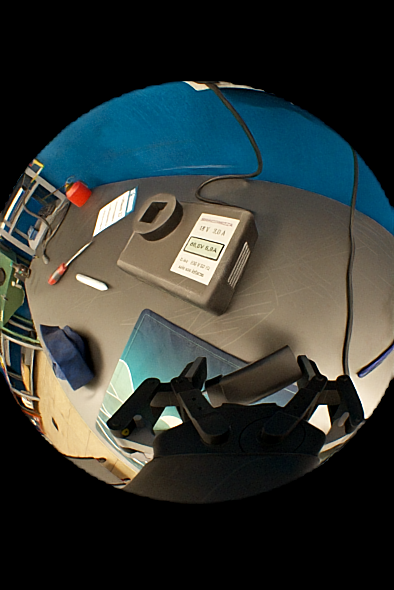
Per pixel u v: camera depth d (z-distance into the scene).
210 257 0.201
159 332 0.267
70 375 0.251
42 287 0.534
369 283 0.167
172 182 0.373
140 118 0.226
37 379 1.877
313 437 0.051
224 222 0.209
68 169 0.520
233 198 0.292
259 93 0.093
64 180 0.654
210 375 0.220
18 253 1.590
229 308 0.240
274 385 0.116
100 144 0.335
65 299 0.414
